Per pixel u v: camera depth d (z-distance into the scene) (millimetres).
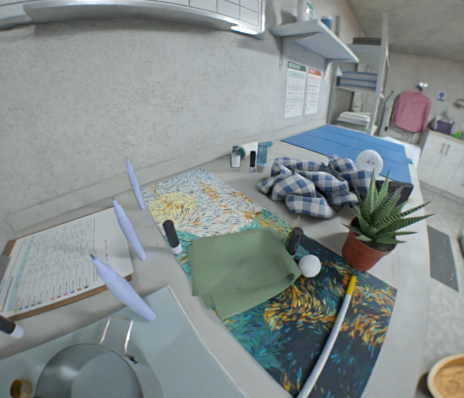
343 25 1039
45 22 182
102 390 68
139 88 383
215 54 483
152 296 174
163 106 444
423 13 670
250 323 164
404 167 525
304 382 95
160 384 87
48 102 251
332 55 837
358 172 341
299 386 93
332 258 240
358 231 207
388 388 63
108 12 240
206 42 448
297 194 373
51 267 193
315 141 801
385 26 693
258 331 154
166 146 494
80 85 288
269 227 296
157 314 154
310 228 310
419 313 120
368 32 1442
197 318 171
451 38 757
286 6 586
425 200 1506
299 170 401
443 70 1323
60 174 314
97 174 381
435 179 1571
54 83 247
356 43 919
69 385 59
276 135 828
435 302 543
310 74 893
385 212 170
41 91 233
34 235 243
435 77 1457
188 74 455
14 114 206
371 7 913
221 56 499
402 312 132
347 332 134
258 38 563
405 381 60
